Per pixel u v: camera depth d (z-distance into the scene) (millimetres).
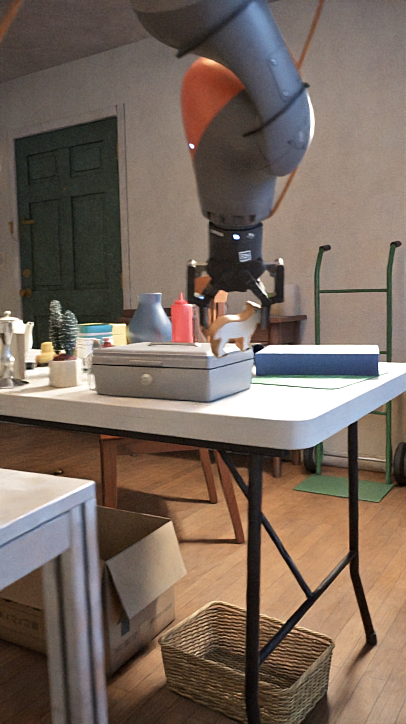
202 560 2148
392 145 2938
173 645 1467
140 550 1571
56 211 4126
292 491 2869
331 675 1473
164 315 1784
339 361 1343
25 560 519
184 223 3600
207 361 1052
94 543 608
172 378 1089
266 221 3327
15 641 1638
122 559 1506
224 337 911
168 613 1716
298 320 3225
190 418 992
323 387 1184
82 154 3957
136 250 3802
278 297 886
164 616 1698
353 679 1454
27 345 1788
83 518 598
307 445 914
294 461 3302
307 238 3215
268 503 2714
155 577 1586
